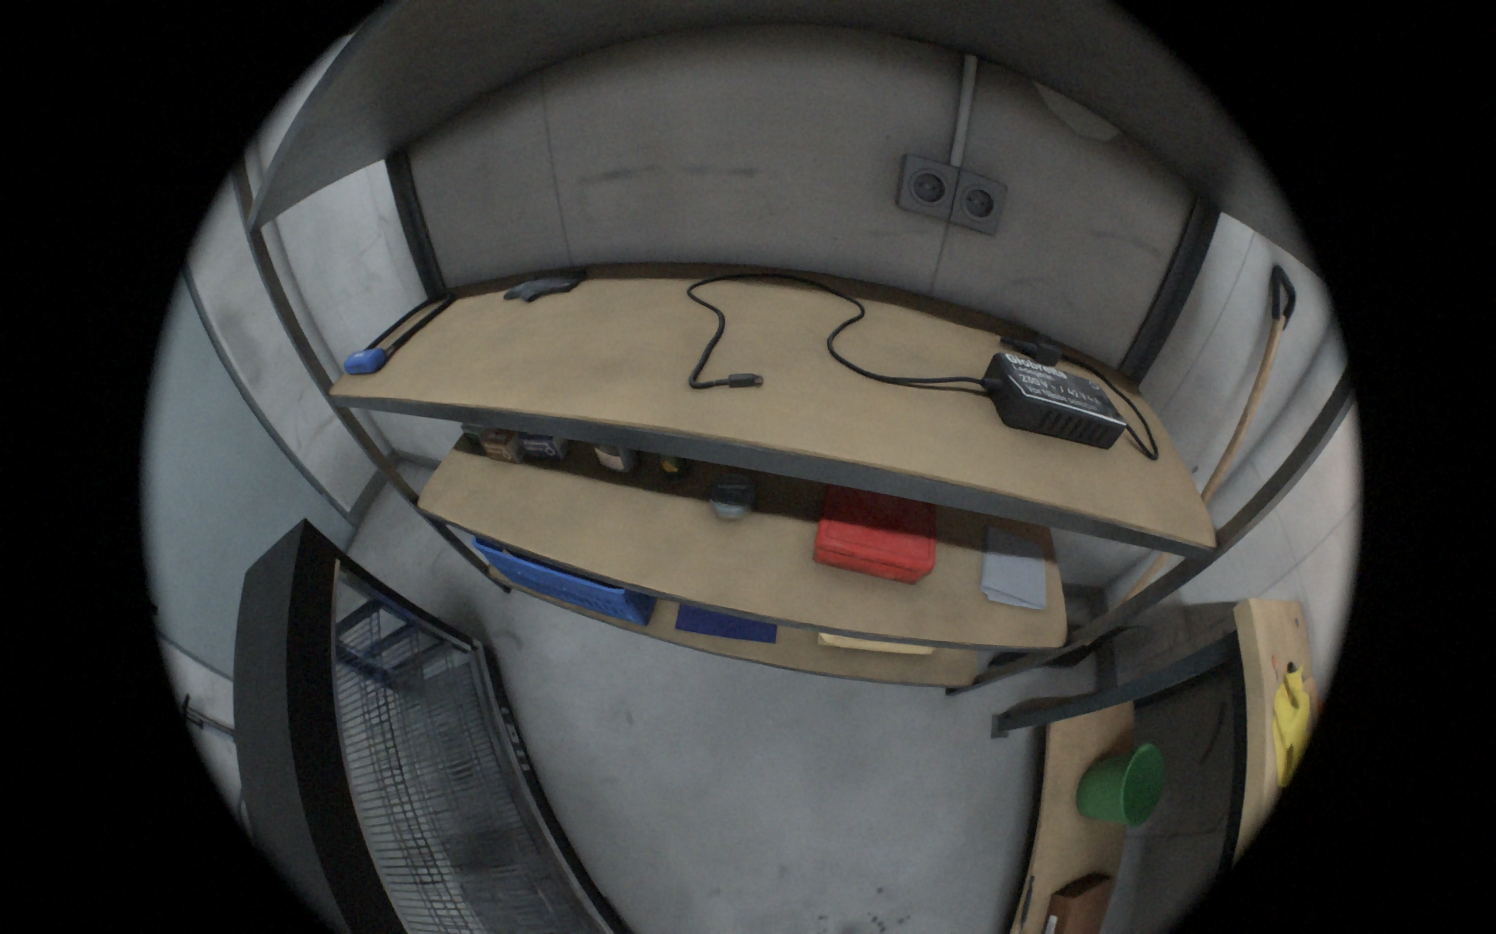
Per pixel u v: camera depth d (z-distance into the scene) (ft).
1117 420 0.848
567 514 2.236
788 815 2.396
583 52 0.721
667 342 1.184
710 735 2.861
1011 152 0.871
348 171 0.647
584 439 1.028
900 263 1.514
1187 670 0.891
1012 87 0.606
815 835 2.262
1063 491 0.831
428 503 2.246
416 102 0.467
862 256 1.541
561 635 3.350
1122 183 0.676
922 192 1.141
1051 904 0.927
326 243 1.405
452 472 2.440
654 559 2.072
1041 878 1.181
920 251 1.432
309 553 1.060
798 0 0.428
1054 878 1.129
